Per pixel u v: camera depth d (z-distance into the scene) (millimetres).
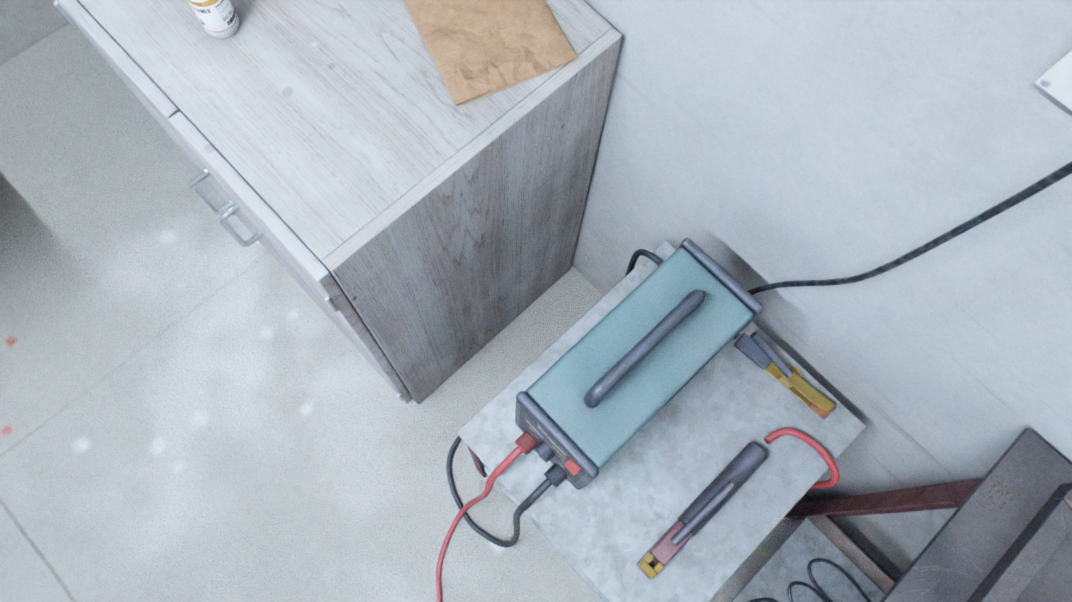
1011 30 577
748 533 1039
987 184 691
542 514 1038
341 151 882
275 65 916
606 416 878
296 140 885
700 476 1061
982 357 863
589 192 1390
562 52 929
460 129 897
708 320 920
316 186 867
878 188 802
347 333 1333
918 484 1191
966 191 715
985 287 783
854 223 871
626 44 974
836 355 1109
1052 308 735
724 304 927
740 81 853
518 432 1073
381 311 1044
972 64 621
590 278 1720
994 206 636
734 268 1164
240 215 1371
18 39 1860
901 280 877
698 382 1105
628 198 1281
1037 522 808
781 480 1064
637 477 1058
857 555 1380
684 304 874
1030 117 614
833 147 811
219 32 911
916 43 647
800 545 1379
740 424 1087
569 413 878
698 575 1019
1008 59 595
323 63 919
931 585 797
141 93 960
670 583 1015
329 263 837
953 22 608
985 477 838
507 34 936
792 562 1369
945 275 816
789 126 842
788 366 1117
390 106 903
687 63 904
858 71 715
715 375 1109
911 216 793
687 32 865
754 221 1029
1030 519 823
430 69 922
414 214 885
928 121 693
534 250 1396
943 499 962
